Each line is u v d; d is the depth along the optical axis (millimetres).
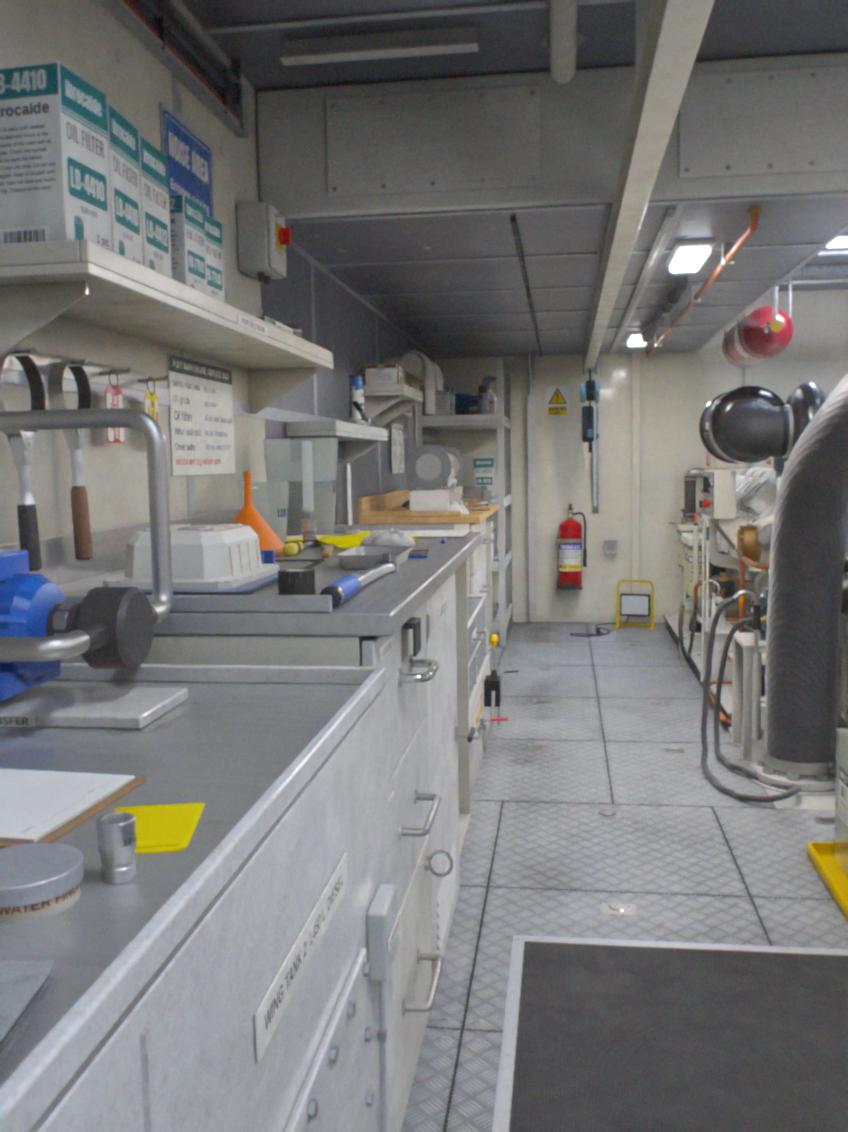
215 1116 631
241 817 781
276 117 2787
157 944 543
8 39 1544
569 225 2948
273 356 2408
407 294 4083
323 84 2760
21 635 1071
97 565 1809
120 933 589
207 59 2356
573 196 2701
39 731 1047
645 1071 1775
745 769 3397
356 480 4150
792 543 3149
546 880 2600
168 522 1230
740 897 2477
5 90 1365
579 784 3366
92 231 1433
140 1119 519
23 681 1107
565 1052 1838
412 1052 1616
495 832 2944
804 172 2616
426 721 1796
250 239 2624
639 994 2033
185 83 2253
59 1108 437
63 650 984
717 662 4511
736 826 2956
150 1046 533
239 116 2589
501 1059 1818
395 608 1336
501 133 2705
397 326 5056
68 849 657
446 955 2213
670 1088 1726
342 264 3454
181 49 2213
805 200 2697
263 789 848
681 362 6485
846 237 4712
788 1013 1952
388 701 1408
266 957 741
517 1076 1768
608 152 2678
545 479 6674
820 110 2592
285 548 2114
